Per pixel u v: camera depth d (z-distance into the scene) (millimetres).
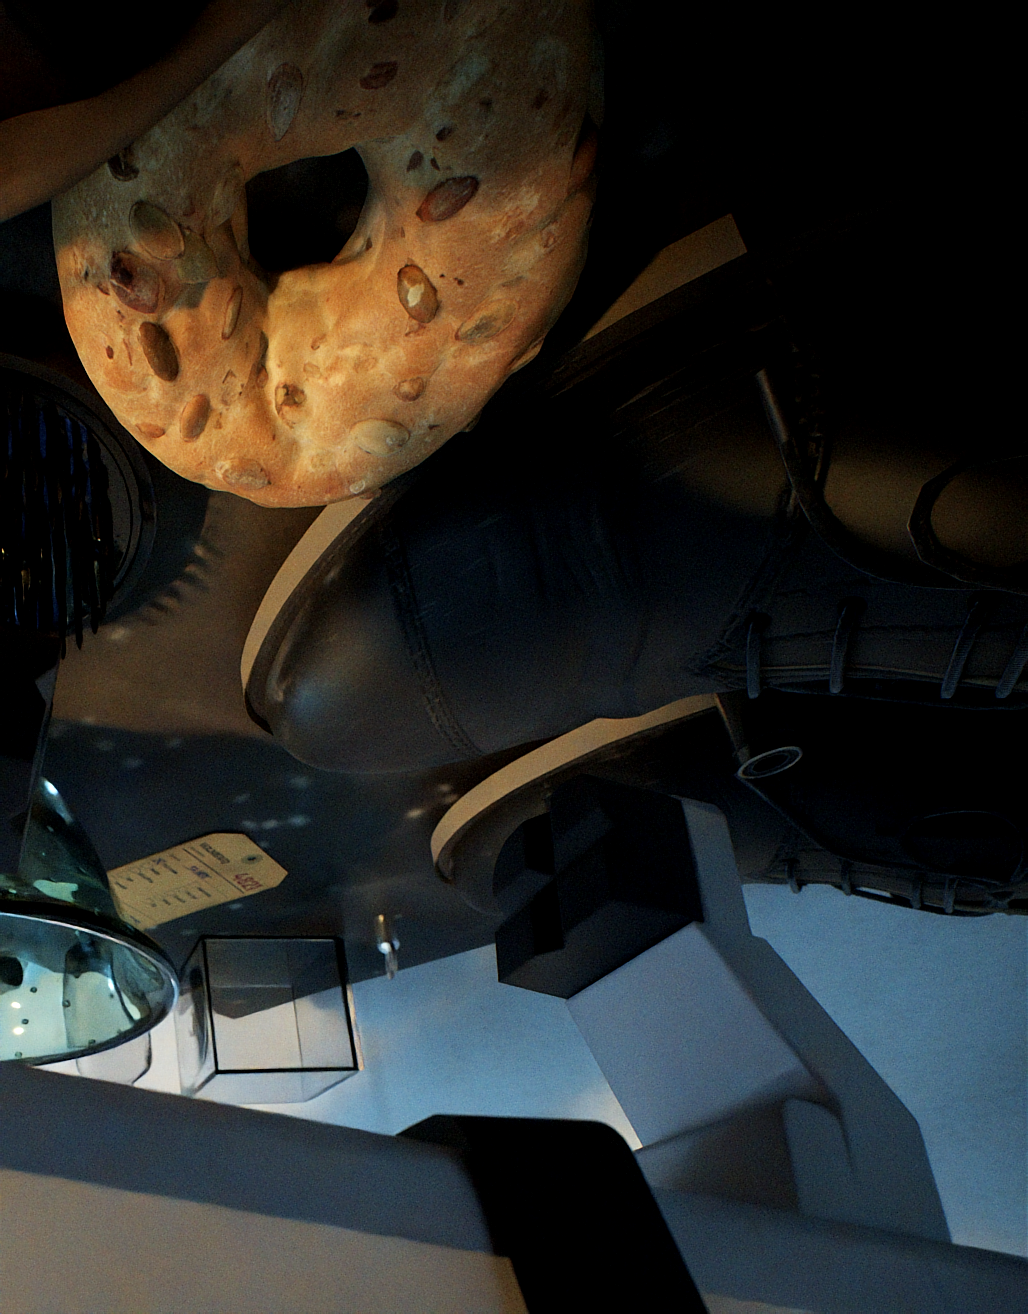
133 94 67
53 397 156
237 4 66
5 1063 51
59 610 193
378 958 492
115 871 365
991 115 136
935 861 241
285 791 314
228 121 110
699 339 149
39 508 170
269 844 352
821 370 140
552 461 162
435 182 120
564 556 167
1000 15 125
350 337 142
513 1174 52
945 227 135
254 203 140
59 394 156
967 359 131
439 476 174
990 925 403
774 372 143
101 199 118
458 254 126
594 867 80
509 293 131
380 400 148
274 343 146
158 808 319
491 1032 544
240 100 109
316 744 223
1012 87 133
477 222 122
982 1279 57
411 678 196
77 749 281
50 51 61
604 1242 50
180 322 136
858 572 147
